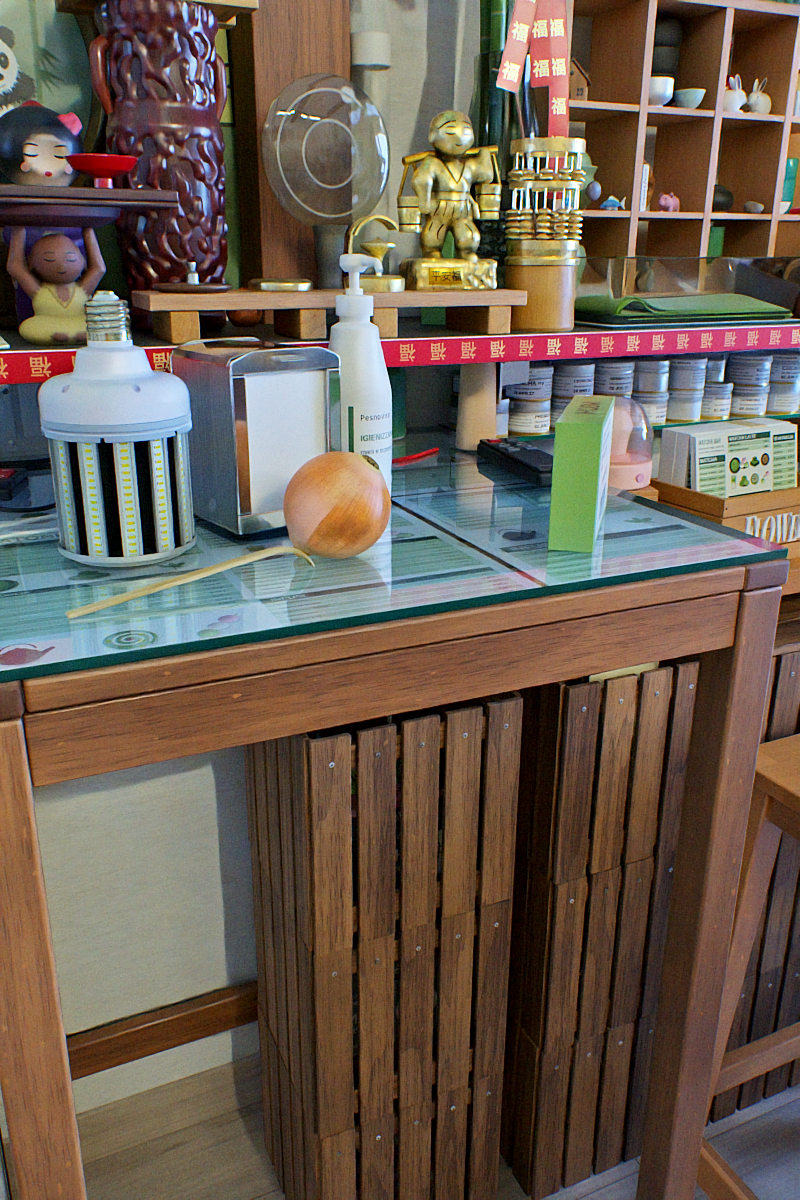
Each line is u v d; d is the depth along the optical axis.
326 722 0.632
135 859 1.314
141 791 1.286
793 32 1.181
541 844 1.201
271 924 1.228
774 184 1.236
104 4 0.867
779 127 1.218
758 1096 1.528
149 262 0.934
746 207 1.241
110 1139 1.430
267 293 0.871
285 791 1.073
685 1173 0.971
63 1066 0.626
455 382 1.251
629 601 0.703
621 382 1.257
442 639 0.644
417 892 1.098
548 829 1.180
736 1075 1.274
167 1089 1.446
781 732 1.277
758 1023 1.465
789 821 1.054
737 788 0.822
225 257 0.981
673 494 1.165
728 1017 1.195
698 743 0.826
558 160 1.043
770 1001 1.461
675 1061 0.920
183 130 0.894
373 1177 1.214
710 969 0.885
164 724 0.584
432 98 1.161
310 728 0.628
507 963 1.195
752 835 1.092
